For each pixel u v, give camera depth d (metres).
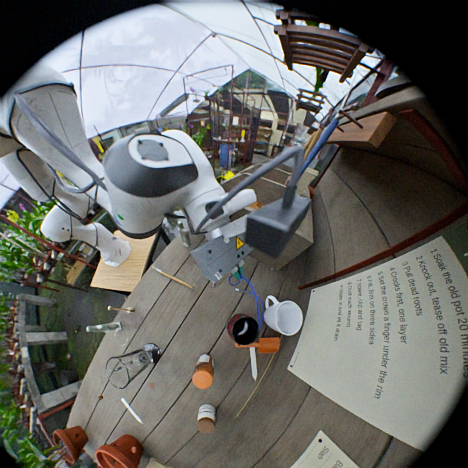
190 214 0.147
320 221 0.356
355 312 0.111
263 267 0.379
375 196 0.092
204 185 0.122
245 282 0.357
